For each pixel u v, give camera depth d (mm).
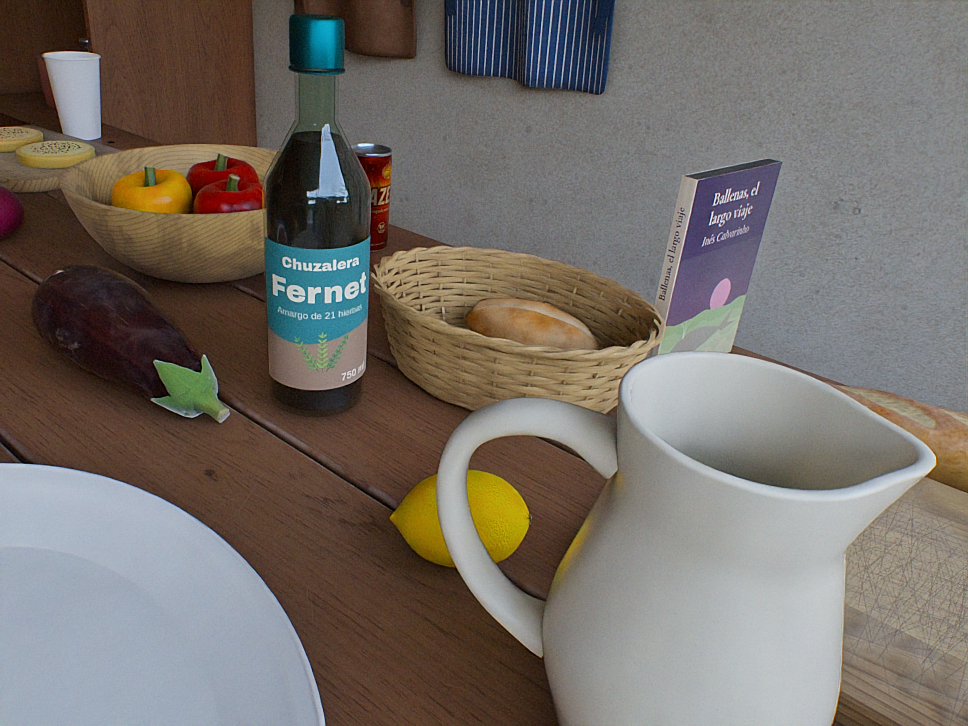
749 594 251
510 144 1427
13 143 1130
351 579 439
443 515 326
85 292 581
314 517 484
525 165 1419
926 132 1000
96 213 703
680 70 1182
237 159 869
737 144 1160
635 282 1344
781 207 1146
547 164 1388
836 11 1024
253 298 775
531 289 722
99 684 357
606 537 285
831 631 266
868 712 363
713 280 659
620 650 275
